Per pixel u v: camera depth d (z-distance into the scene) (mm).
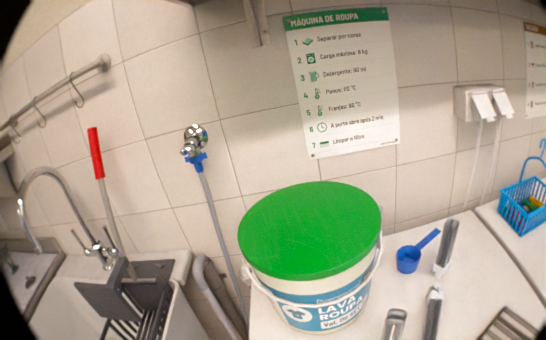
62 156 551
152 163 577
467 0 436
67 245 686
